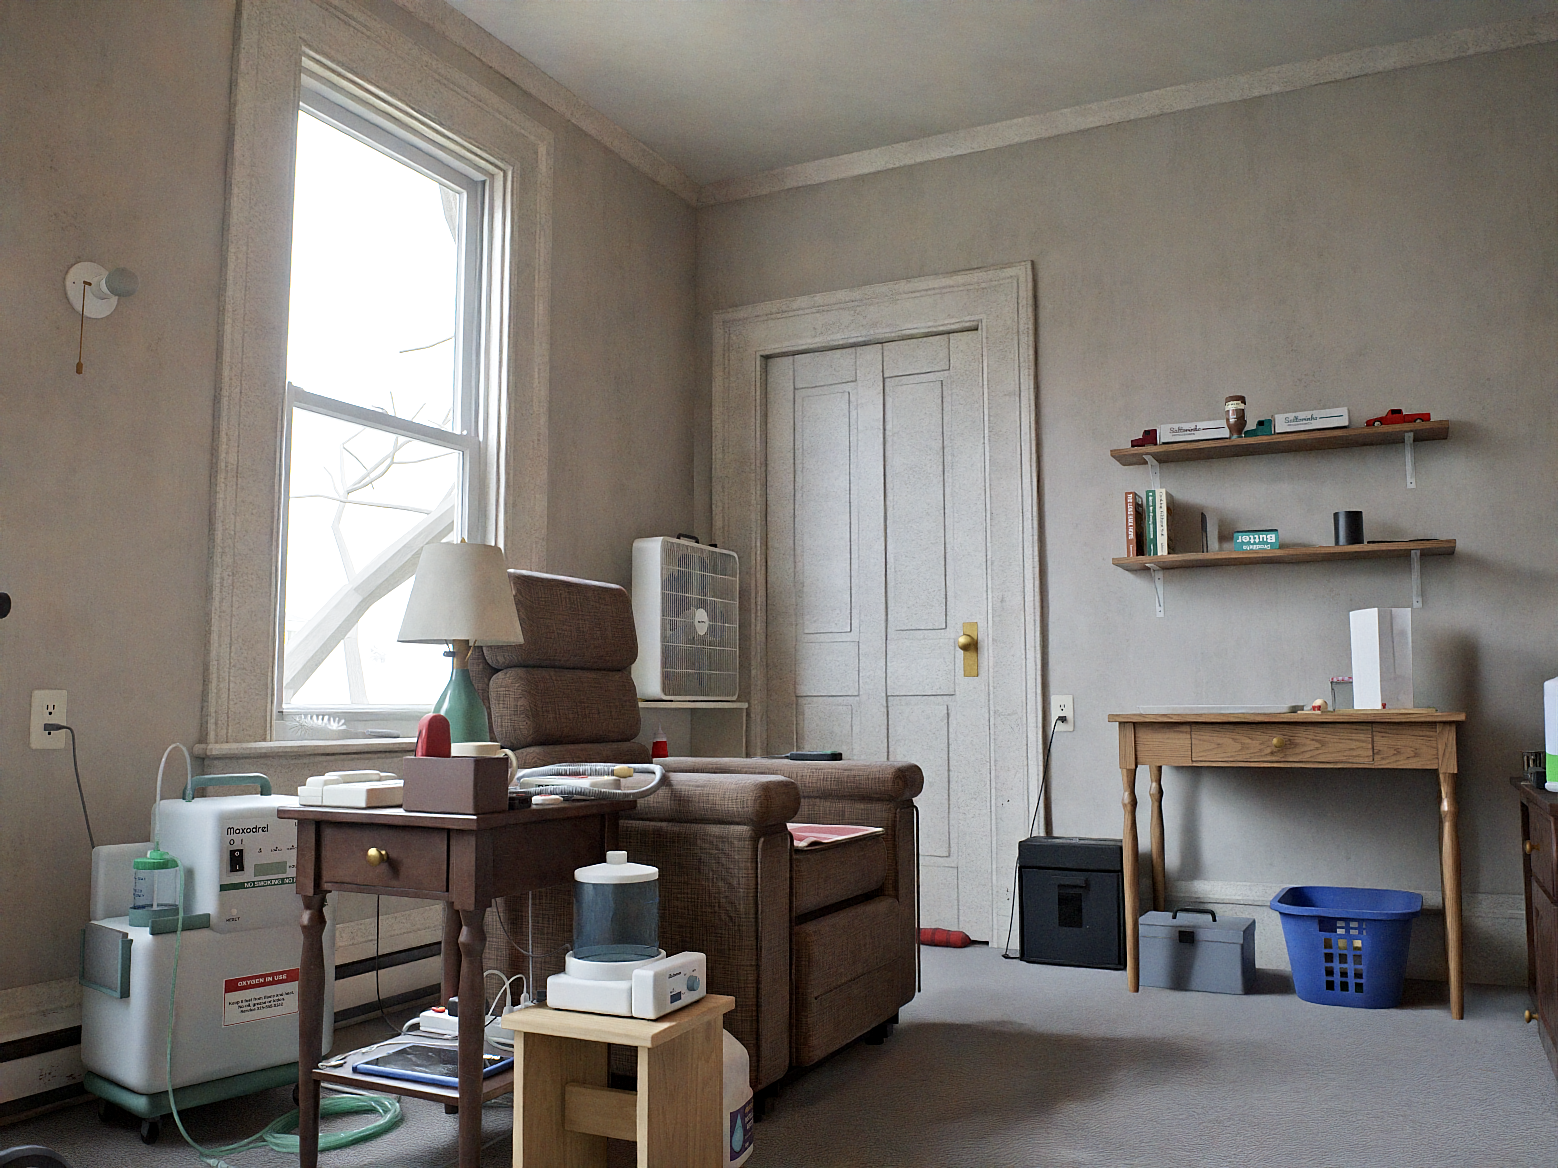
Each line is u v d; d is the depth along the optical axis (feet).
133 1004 6.991
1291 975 11.530
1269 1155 6.885
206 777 7.971
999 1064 8.748
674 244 15.060
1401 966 10.195
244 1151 6.985
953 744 13.644
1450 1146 6.961
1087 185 13.360
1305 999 10.491
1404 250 11.913
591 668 9.805
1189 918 11.433
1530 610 11.195
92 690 8.095
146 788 8.416
